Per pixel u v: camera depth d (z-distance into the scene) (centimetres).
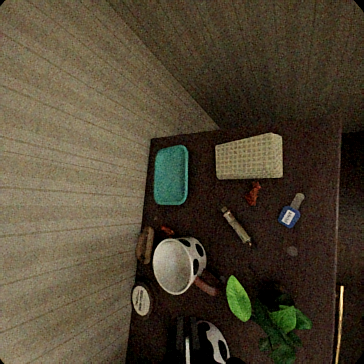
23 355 26.9
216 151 32.5
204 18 36.3
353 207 79.5
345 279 78.4
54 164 29.0
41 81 27.1
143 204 46.8
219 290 28.8
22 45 25.2
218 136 35.8
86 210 33.9
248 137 32.2
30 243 26.9
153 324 39.9
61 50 29.2
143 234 39.6
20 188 25.6
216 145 32.8
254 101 63.2
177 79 56.1
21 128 25.4
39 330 28.5
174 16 36.6
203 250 33.9
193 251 30.6
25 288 26.8
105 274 38.1
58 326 30.9
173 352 10.5
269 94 58.2
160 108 50.7
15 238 25.5
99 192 36.0
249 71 49.1
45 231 28.4
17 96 25.0
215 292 28.5
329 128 25.5
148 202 45.3
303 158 26.9
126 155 41.3
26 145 26.0
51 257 29.3
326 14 33.1
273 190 28.8
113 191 38.8
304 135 27.2
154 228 43.1
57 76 28.9
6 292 25.0
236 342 29.5
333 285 23.4
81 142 32.5
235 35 39.1
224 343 29.5
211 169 35.9
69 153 30.8
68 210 31.2
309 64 44.7
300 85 52.5
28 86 25.9
